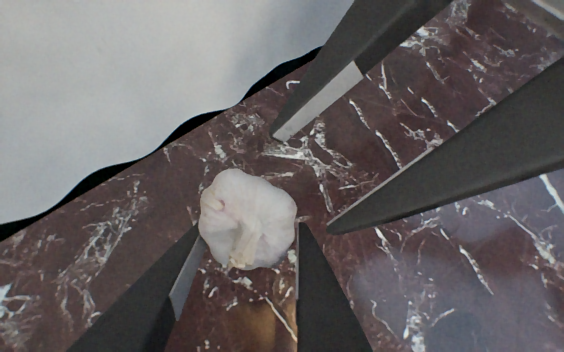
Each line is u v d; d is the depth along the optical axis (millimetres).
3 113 242
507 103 115
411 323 292
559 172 382
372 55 158
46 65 231
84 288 292
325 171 365
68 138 297
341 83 163
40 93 248
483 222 345
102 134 308
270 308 292
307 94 164
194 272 169
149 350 121
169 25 280
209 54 322
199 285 298
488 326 294
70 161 318
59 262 301
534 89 111
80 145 311
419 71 454
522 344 288
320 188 354
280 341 279
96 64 248
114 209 330
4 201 288
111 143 323
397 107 418
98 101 274
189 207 335
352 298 300
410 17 148
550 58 482
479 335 290
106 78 263
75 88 255
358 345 114
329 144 384
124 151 341
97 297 289
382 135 395
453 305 301
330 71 159
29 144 273
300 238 173
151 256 309
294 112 167
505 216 350
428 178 125
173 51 303
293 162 369
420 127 404
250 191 165
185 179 351
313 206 343
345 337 117
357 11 156
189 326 281
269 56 412
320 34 448
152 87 313
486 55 478
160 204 335
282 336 281
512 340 289
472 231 339
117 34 249
